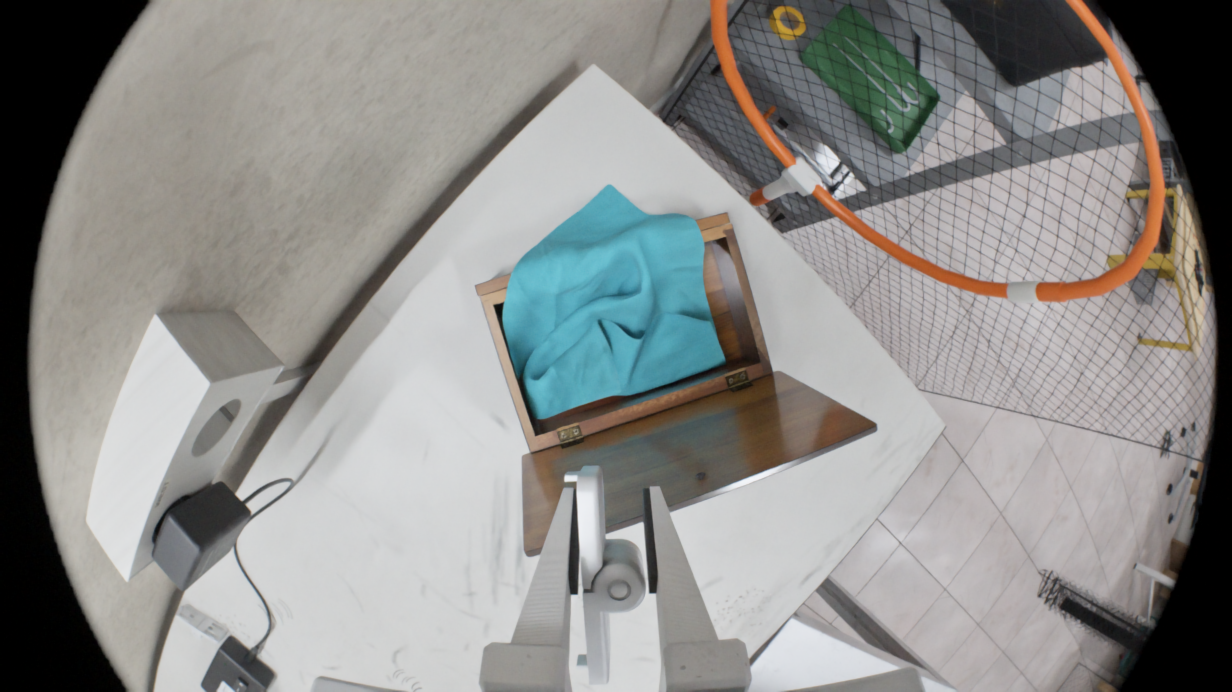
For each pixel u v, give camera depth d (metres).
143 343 0.178
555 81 0.456
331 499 0.426
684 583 0.122
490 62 0.312
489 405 0.439
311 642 0.433
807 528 0.488
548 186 0.430
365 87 0.217
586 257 0.386
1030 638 1.590
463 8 0.229
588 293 0.418
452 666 0.454
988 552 1.483
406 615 0.444
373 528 0.434
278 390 0.384
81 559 0.170
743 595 0.485
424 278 0.423
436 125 0.324
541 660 0.099
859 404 0.484
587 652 0.135
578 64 0.467
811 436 0.308
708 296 0.448
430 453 0.435
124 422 0.178
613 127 0.432
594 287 0.411
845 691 0.084
